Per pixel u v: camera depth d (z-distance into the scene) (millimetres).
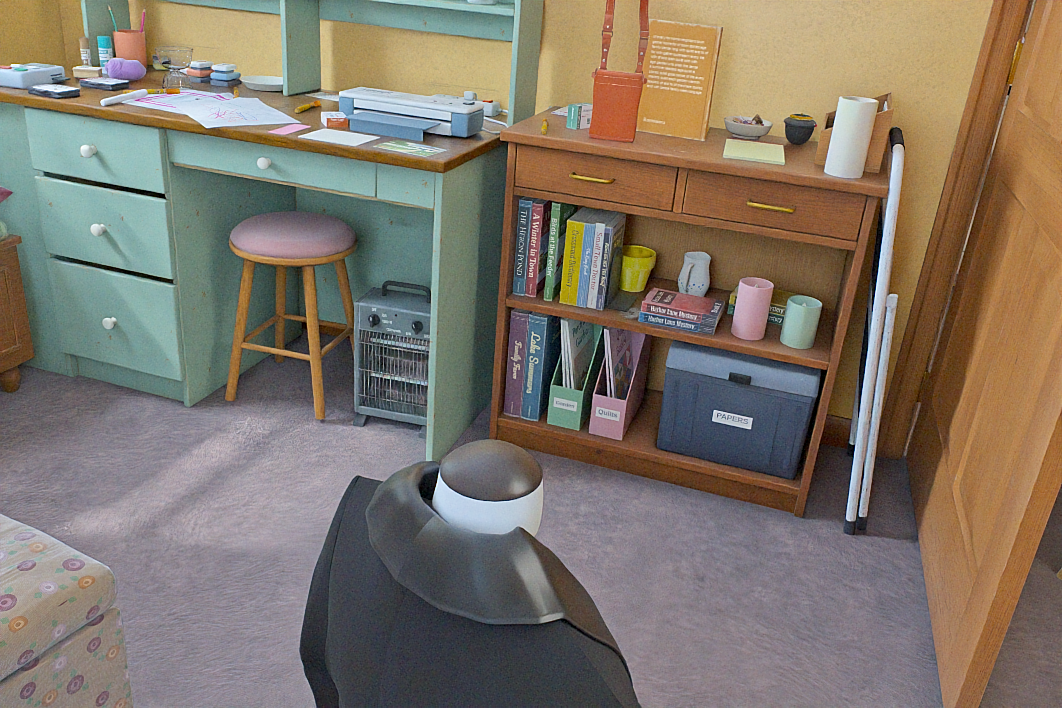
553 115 2227
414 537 664
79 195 2229
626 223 2387
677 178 1946
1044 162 1644
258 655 1616
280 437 2295
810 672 1683
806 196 1871
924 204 2187
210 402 2431
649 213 1994
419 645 665
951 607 1685
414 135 2034
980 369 1815
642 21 1919
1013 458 1504
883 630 1805
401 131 2040
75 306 2370
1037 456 1369
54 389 2430
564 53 2332
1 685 1113
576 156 1998
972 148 2097
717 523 2098
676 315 2086
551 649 629
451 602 635
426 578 648
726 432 2154
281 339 2605
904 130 2142
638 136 2067
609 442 2249
